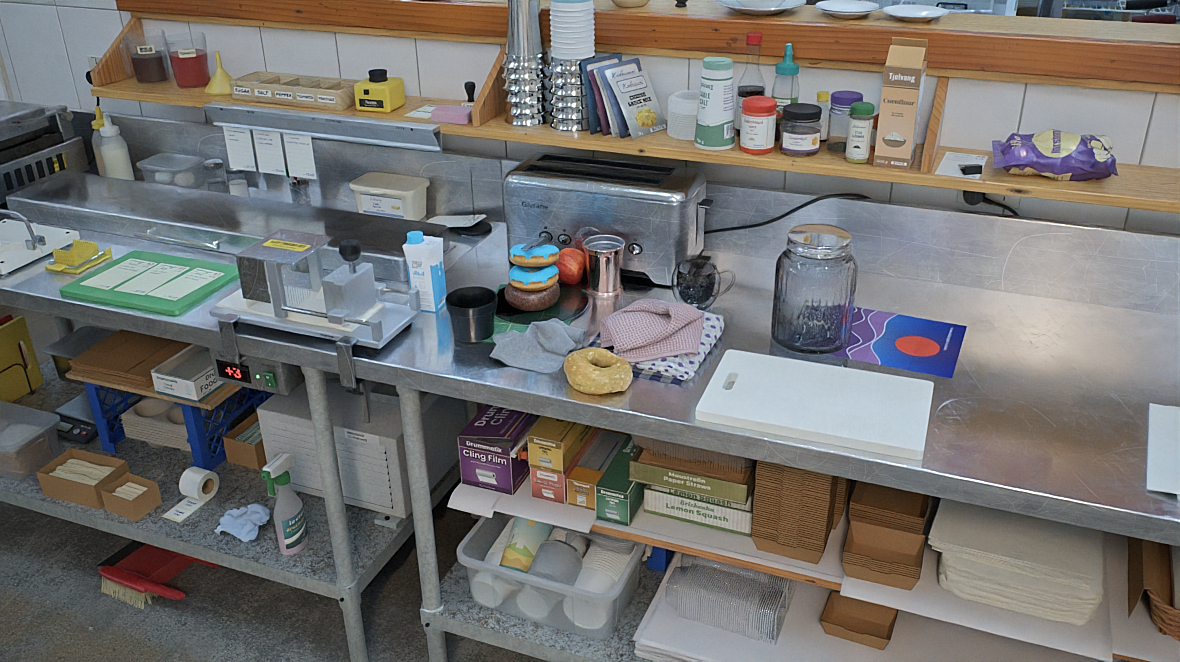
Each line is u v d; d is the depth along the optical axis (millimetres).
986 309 1973
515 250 1958
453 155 2384
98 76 2512
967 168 1840
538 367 1794
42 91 2846
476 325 1860
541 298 1967
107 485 2436
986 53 1880
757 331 1906
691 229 2060
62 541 2802
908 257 2083
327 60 2453
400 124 2194
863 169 1889
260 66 2534
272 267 1859
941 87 1923
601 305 2013
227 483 2538
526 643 2055
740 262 2188
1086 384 1719
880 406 1633
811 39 1985
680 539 1913
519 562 2076
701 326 1821
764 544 1862
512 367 1799
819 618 2032
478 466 2040
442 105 2229
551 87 2121
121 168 2663
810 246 1745
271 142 2372
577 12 2021
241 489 2515
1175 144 1852
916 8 2039
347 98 2304
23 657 2422
